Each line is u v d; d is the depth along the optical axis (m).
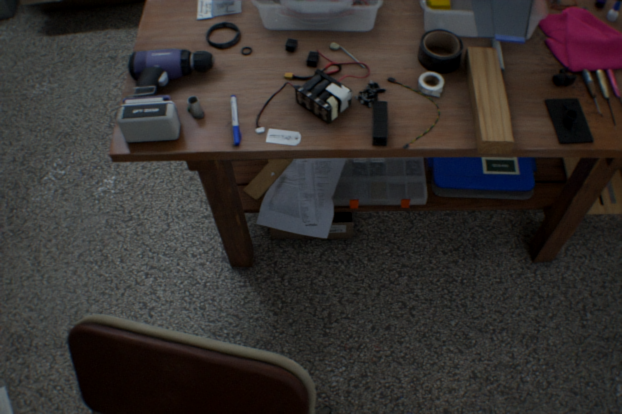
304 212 1.739
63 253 1.938
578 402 1.655
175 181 2.069
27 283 1.885
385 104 1.259
